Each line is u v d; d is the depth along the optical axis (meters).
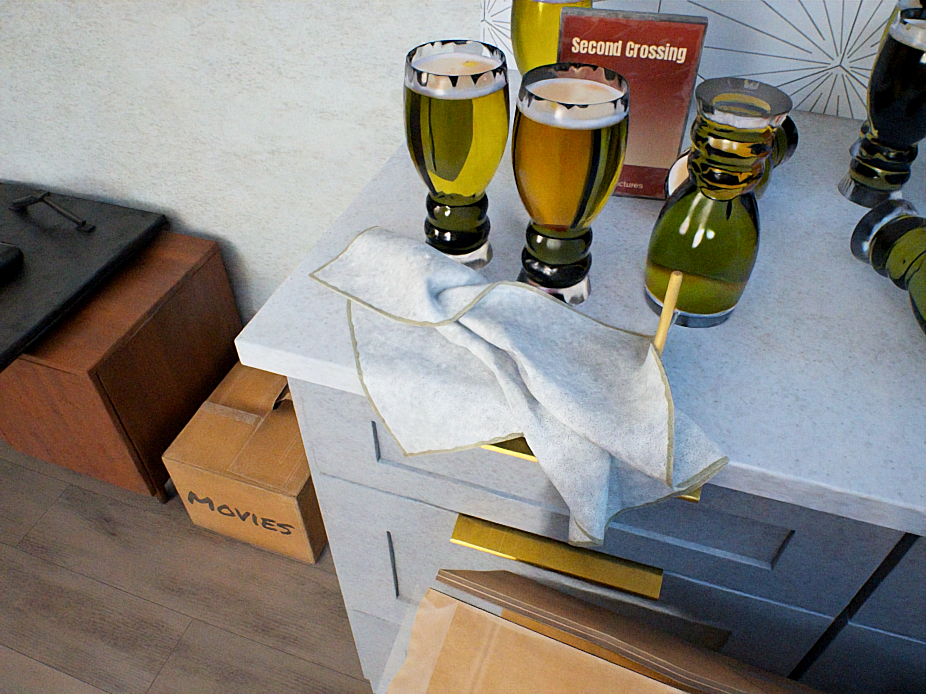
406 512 0.710
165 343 1.326
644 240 0.690
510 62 1.005
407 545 0.770
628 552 0.631
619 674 0.324
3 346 1.119
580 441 0.503
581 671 0.327
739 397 0.534
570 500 0.505
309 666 1.278
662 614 0.695
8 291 1.226
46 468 1.608
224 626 1.333
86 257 1.301
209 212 1.415
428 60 0.571
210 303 1.439
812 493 0.482
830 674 0.660
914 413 0.521
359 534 0.775
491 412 0.529
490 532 0.667
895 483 0.473
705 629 0.689
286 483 1.288
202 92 1.221
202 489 1.366
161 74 1.224
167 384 1.359
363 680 1.259
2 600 1.363
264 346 0.577
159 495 1.511
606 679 0.324
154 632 1.321
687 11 0.883
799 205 0.740
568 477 0.503
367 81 1.104
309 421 0.658
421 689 0.340
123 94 1.282
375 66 1.083
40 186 1.535
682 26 0.619
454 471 0.646
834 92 0.888
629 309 0.611
